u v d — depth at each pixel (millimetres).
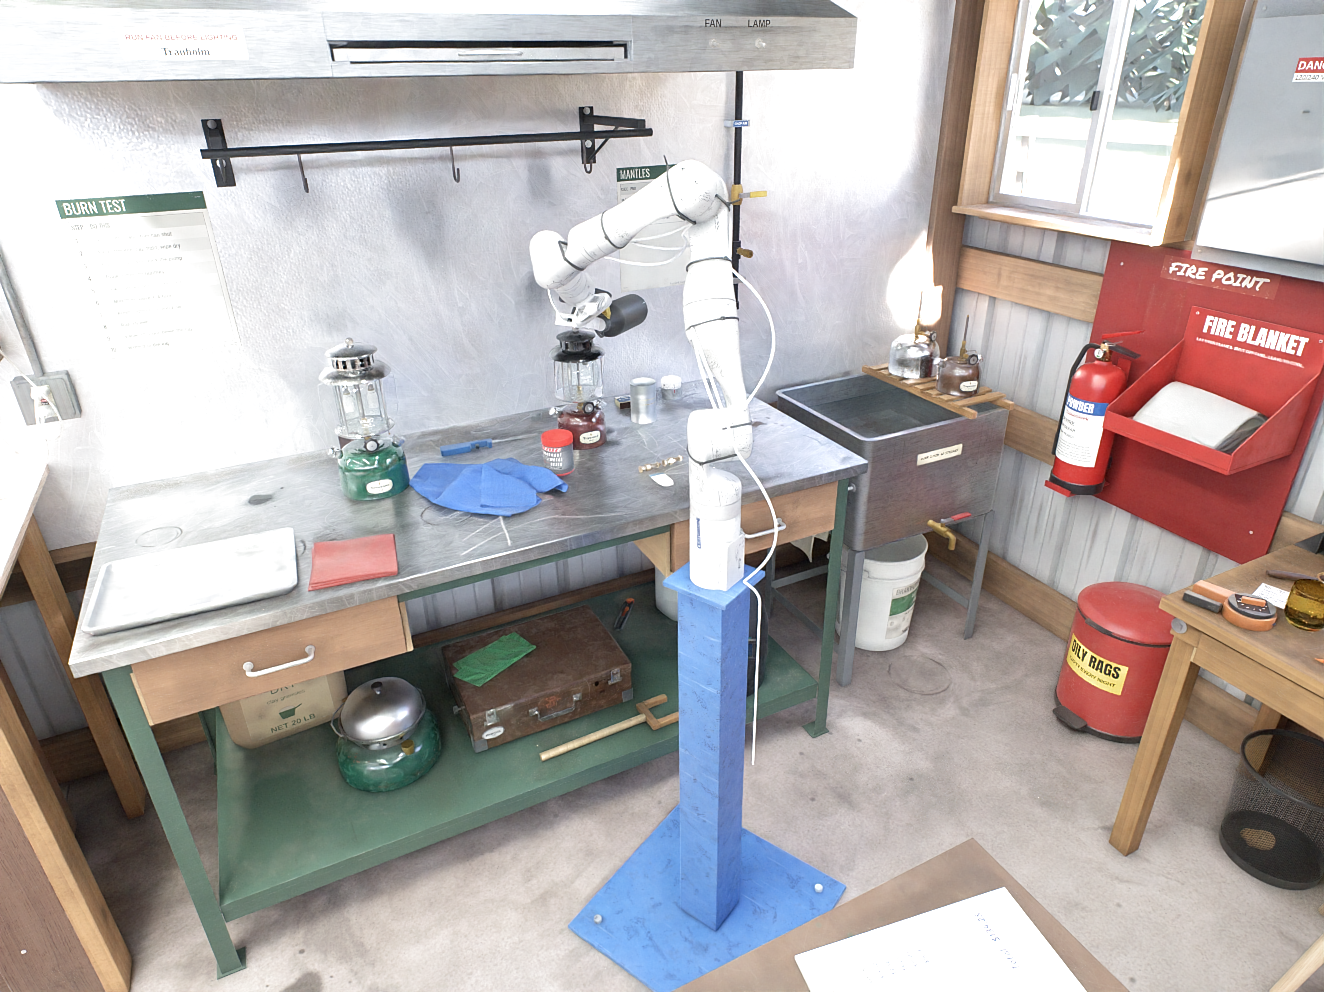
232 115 1818
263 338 2022
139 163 1778
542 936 1902
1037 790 2261
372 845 1895
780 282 2636
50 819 1590
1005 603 3055
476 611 2786
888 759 2373
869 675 2704
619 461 2088
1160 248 2247
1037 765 2343
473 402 2330
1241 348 2111
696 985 904
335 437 2195
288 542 1731
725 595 1485
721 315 1382
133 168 1776
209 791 2308
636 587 2832
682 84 2242
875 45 2458
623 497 1910
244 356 2019
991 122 2589
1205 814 2179
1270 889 1978
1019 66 2510
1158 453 2378
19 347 1810
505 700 2129
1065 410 2447
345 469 1895
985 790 2265
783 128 2429
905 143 2642
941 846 2104
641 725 2230
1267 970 1802
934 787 2277
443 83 1980
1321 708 1536
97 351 1878
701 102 2286
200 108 1788
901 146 2640
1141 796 1983
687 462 2074
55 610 1936
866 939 943
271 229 1938
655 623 2644
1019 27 2482
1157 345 2313
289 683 1605
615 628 2604
